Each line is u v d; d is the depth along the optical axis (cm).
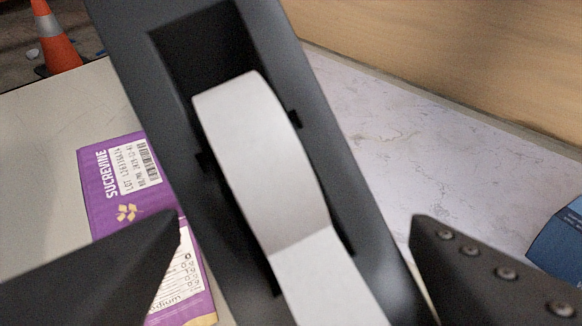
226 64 13.1
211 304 26.6
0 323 6.0
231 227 11.0
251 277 10.9
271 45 11.3
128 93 10.8
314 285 9.5
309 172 9.2
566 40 38.7
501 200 37.2
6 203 37.3
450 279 8.0
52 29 212.7
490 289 7.1
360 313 9.0
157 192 21.6
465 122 46.8
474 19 43.9
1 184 39.3
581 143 42.4
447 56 48.3
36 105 50.2
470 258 8.3
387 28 52.3
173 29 11.2
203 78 13.1
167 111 11.0
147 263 8.6
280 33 11.4
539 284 7.3
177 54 12.1
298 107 11.4
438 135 44.9
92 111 49.1
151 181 22.2
